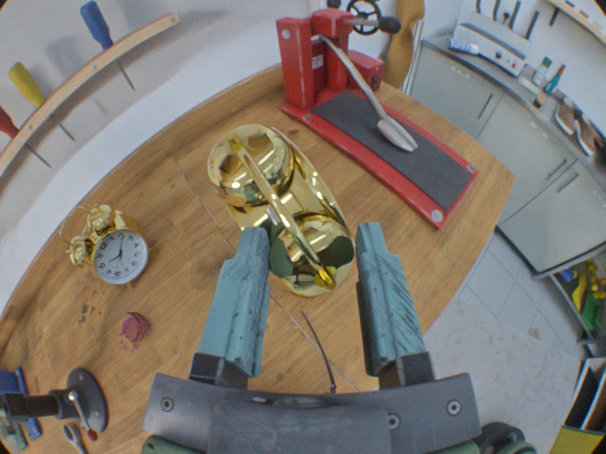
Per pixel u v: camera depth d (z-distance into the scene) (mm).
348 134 442
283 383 277
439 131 464
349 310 318
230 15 341
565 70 489
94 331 312
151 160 454
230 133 105
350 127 449
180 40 320
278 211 78
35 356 269
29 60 124
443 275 325
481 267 1159
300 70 393
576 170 525
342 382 273
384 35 663
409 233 361
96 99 281
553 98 634
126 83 307
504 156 879
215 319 77
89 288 353
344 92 509
